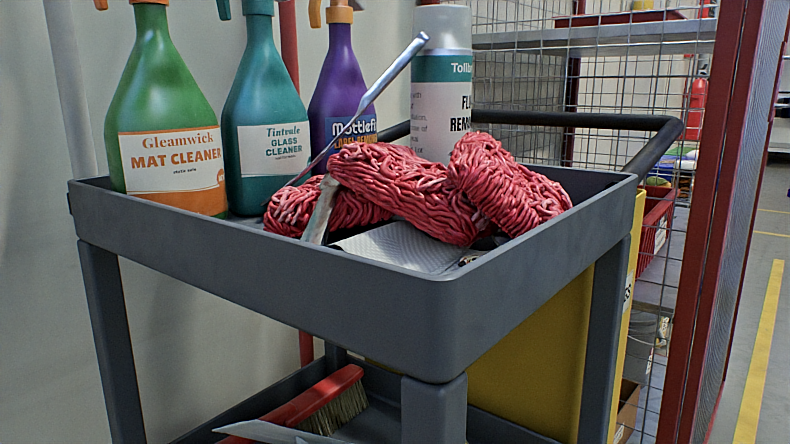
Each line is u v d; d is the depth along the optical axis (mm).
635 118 747
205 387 799
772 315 2284
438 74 531
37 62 560
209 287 375
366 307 278
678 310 880
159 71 461
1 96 540
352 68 629
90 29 596
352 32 927
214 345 799
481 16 1230
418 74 542
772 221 3783
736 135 780
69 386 639
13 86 547
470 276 261
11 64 542
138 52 456
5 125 547
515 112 860
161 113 463
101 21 603
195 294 759
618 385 793
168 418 756
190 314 758
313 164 531
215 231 354
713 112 789
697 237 838
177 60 473
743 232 1314
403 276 257
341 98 619
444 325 253
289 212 458
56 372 625
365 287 275
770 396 1704
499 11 1331
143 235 422
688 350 885
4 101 543
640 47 1179
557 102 1732
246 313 839
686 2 3051
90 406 664
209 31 711
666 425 934
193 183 494
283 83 561
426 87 539
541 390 658
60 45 505
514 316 315
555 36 938
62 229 605
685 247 853
